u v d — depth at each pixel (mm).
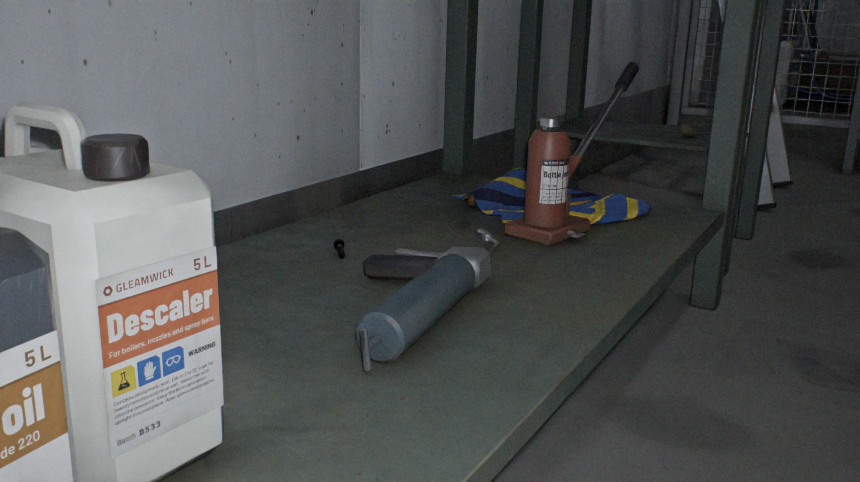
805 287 1735
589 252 1243
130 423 571
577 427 1130
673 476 1018
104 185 544
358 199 1595
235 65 1247
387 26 1592
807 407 1207
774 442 1106
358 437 698
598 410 1180
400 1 1618
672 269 1197
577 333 934
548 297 1047
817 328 1511
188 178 592
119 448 567
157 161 1144
